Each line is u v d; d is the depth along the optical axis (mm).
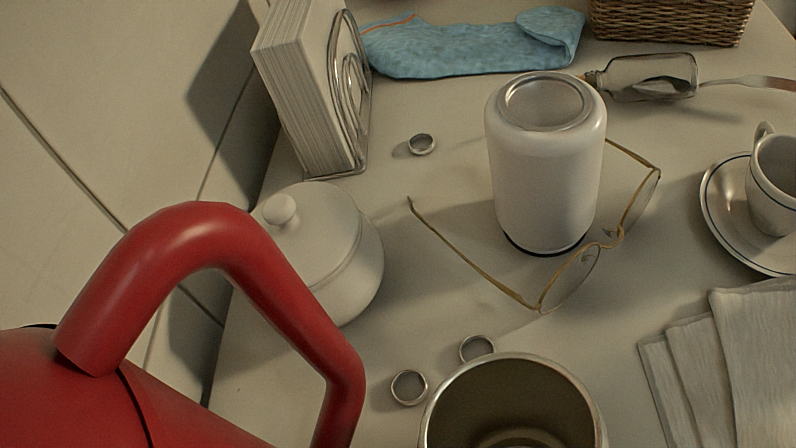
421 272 331
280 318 133
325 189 287
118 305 83
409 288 326
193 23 310
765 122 300
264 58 293
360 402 188
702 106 387
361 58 457
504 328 301
